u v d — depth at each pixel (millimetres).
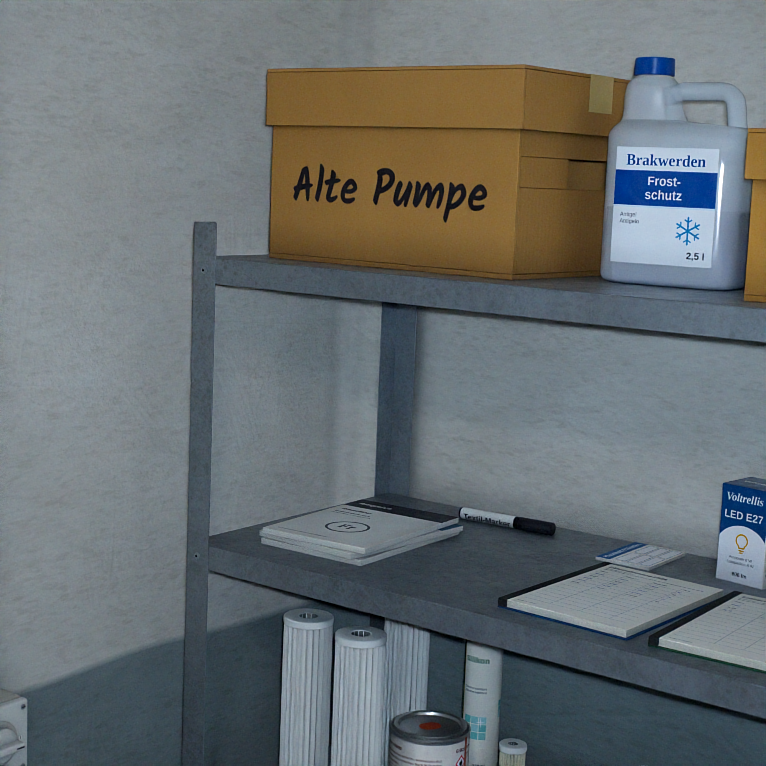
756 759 1787
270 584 1686
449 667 2057
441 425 2027
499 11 1912
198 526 1746
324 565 1675
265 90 1925
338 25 2025
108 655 1822
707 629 1460
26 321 1655
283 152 1711
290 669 1791
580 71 1848
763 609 1538
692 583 1628
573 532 1883
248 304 1947
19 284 1641
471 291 1483
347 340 2109
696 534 1808
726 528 1676
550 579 1656
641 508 1851
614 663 1420
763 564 1645
